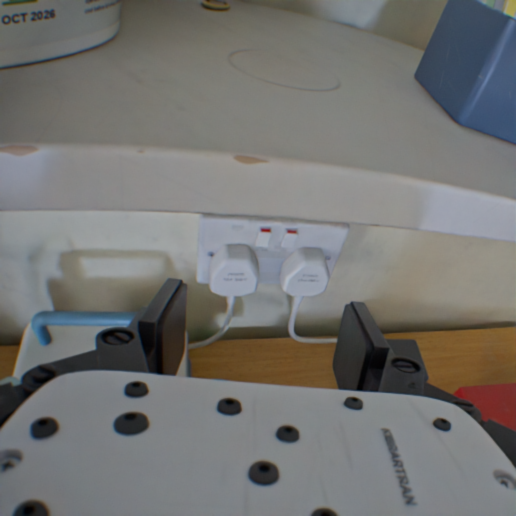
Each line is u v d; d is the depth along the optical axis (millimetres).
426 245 485
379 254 472
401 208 109
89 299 374
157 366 104
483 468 67
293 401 74
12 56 72
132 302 401
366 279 504
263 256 373
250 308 478
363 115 122
